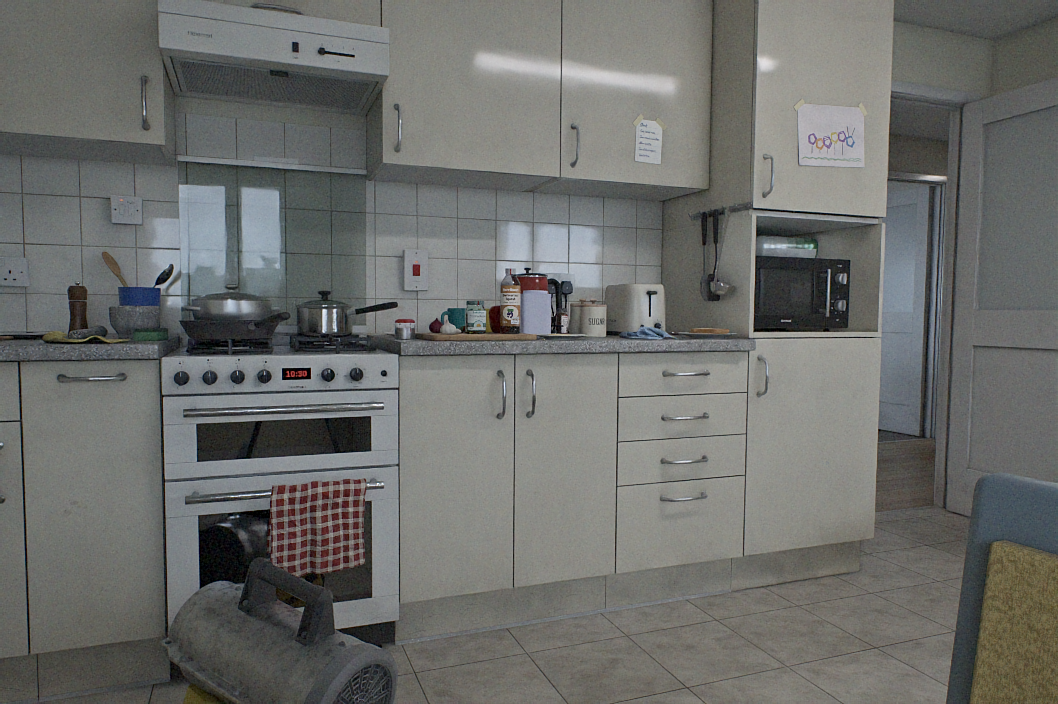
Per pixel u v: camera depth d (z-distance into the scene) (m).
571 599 2.365
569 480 2.265
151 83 2.005
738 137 2.519
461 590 2.157
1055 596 0.362
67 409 1.763
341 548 1.924
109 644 1.884
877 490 4.117
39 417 1.743
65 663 1.851
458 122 2.323
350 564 1.929
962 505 3.599
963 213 3.573
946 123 5.177
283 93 2.281
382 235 2.578
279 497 1.859
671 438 2.404
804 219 2.583
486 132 2.359
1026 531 0.386
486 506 2.170
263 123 2.415
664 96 2.588
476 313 2.202
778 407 2.543
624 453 2.330
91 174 2.245
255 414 1.838
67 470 1.770
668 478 2.396
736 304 2.543
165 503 1.826
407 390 2.063
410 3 2.246
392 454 2.028
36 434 1.742
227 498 1.822
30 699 1.826
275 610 1.550
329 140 2.494
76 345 1.730
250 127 2.401
